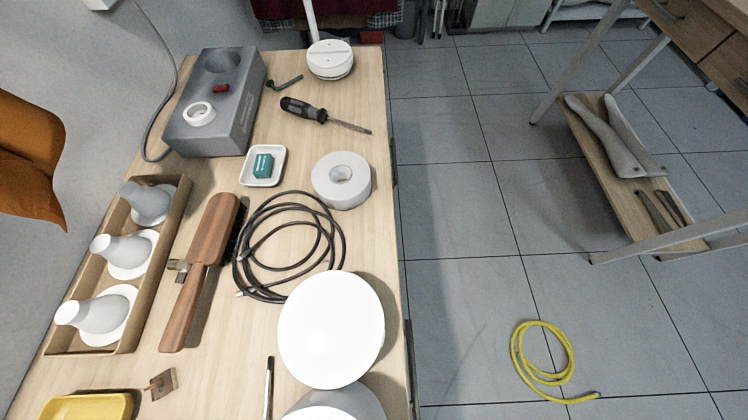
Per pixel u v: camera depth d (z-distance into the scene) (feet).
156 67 1.682
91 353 0.953
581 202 4.371
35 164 0.726
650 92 5.597
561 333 3.409
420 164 4.831
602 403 3.090
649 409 3.050
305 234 1.241
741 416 2.995
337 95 1.699
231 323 1.062
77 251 1.194
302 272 1.137
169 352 0.916
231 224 1.174
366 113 1.615
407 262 3.955
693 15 2.455
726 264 3.827
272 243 1.223
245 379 0.970
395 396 0.935
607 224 4.173
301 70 1.831
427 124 5.290
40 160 0.713
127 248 1.094
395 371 0.971
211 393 0.951
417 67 6.166
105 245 1.028
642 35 6.596
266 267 1.151
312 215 1.276
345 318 0.854
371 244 1.210
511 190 4.512
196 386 0.962
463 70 6.080
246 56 1.611
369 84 1.744
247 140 1.497
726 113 5.261
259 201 1.333
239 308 1.089
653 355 3.307
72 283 1.154
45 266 1.074
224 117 1.362
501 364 3.304
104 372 0.989
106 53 1.363
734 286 3.678
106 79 1.358
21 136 0.652
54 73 1.132
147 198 1.207
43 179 0.793
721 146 4.865
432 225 4.234
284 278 1.144
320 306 0.873
